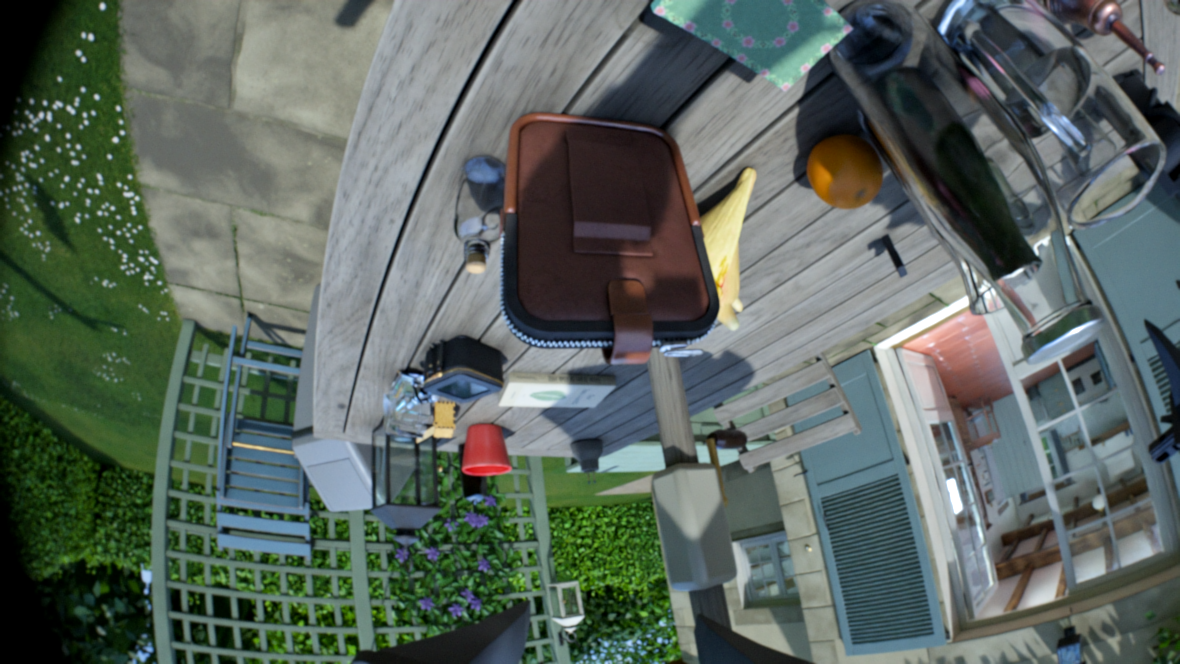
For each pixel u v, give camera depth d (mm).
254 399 2280
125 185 773
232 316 1526
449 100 299
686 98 346
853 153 365
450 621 1708
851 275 654
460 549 1936
